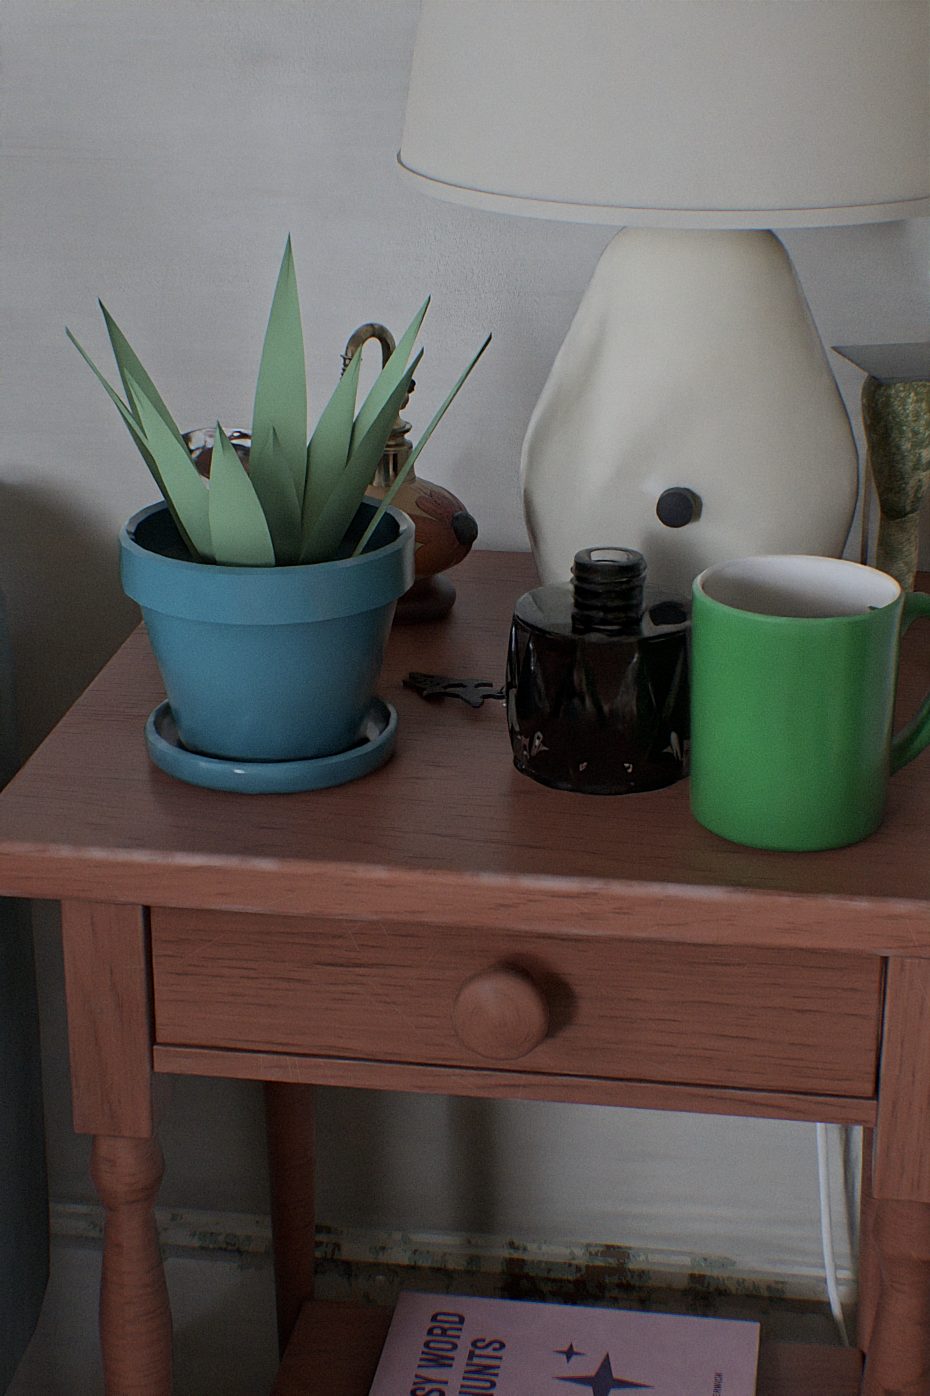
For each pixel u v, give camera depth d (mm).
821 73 985
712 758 979
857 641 947
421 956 1015
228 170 1329
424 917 971
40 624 1436
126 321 1366
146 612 1030
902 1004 987
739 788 973
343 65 1301
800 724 955
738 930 953
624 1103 1025
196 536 1015
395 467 1212
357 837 992
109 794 1031
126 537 1026
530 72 1005
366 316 1345
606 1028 1014
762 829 974
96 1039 1046
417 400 1357
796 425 1100
